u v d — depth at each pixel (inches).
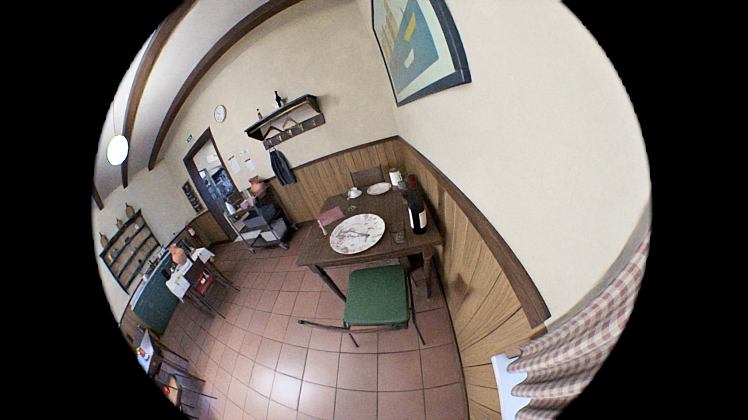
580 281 2.75
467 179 16.29
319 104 63.95
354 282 37.20
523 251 8.18
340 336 39.74
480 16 3.59
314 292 57.10
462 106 12.12
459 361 22.56
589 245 2.54
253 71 50.08
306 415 16.08
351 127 70.39
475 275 17.80
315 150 76.46
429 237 28.23
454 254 26.90
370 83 58.90
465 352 20.64
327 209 49.64
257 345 37.02
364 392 23.34
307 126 68.85
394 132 71.33
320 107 64.77
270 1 17.36
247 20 20.48
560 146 3.79
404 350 32.25
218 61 34.86
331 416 16.68
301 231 100.28
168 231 71.86
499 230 11.45
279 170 79.73
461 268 23.67
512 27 2.44
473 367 15.42
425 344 32.09
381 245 30.16
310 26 40.42
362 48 49.22
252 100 59.18
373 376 27.27
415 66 17.78
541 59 2.37
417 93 21.19
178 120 49.37
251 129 61.15
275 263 78.30
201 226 112.43
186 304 54.11
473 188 15.31
